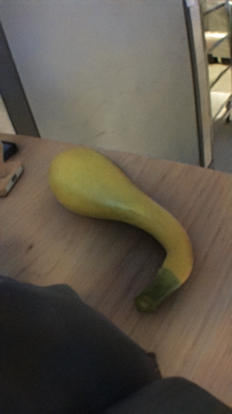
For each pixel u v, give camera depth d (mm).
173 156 1356
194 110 1437
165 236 285
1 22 558
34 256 332
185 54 1240
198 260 286
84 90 816
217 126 1932
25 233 361
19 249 344
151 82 1075
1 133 590
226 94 2146
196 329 237
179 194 356
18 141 544
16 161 491
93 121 879
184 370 214
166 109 1209
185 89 1310
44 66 686
